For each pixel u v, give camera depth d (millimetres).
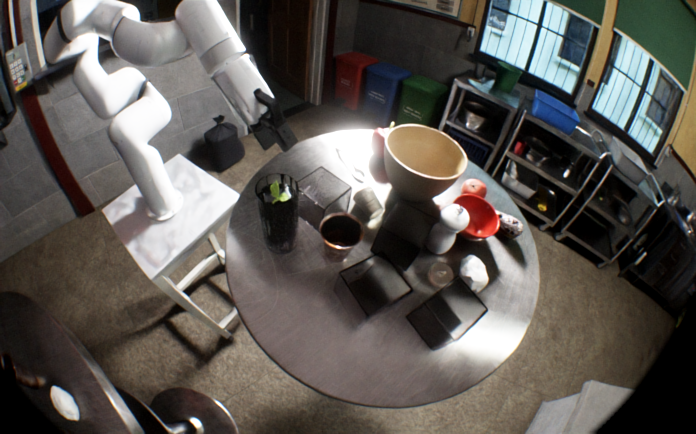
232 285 339
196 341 862
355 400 202
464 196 479
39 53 713
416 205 517
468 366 227
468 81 1712
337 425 582
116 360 583
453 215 371
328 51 2629
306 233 443
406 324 304
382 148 602
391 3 2365
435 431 487
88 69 388
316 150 650
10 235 639
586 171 1459
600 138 1284
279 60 3208
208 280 1177
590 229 1296
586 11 1039
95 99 396
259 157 2116
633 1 594
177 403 516
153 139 1633
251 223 448
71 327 579
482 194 485
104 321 742
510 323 274
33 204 868
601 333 555
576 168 1542
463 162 477
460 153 499
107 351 598
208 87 1830
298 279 365
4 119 532
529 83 1706
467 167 637
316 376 234
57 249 947
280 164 594
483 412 508
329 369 244
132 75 478
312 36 2571
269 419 583
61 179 1053
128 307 884
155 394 522
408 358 255
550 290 1069
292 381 779
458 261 398
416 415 597
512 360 739
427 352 260
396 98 2459
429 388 208
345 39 2783
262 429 526
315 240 432
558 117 1273
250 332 280
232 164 1956
